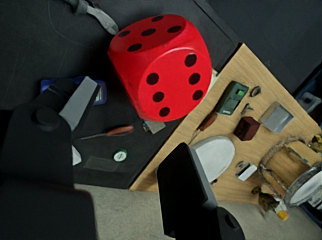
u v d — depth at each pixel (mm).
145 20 427
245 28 1676
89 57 449
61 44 414
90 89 76
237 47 605
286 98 838
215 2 1452
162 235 719
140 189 792
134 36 386
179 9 467
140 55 338
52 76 441
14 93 430
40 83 439
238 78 665
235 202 1299
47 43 403
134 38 378
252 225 1190
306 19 1886
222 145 805
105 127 568
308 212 1990
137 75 345
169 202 88
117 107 547
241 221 1148
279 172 987
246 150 946
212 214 70
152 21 413
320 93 2525
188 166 91
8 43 379
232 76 650
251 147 949
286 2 1692
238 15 1583
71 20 398
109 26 420
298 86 2434
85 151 587
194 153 100
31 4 361
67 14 390
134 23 431
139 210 747
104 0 401
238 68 641
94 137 572
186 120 679
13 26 368
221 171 917
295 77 2312
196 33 370
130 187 762
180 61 355
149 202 813
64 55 427
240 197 1233
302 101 2360
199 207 75
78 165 605
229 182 1062
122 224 654
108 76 490
